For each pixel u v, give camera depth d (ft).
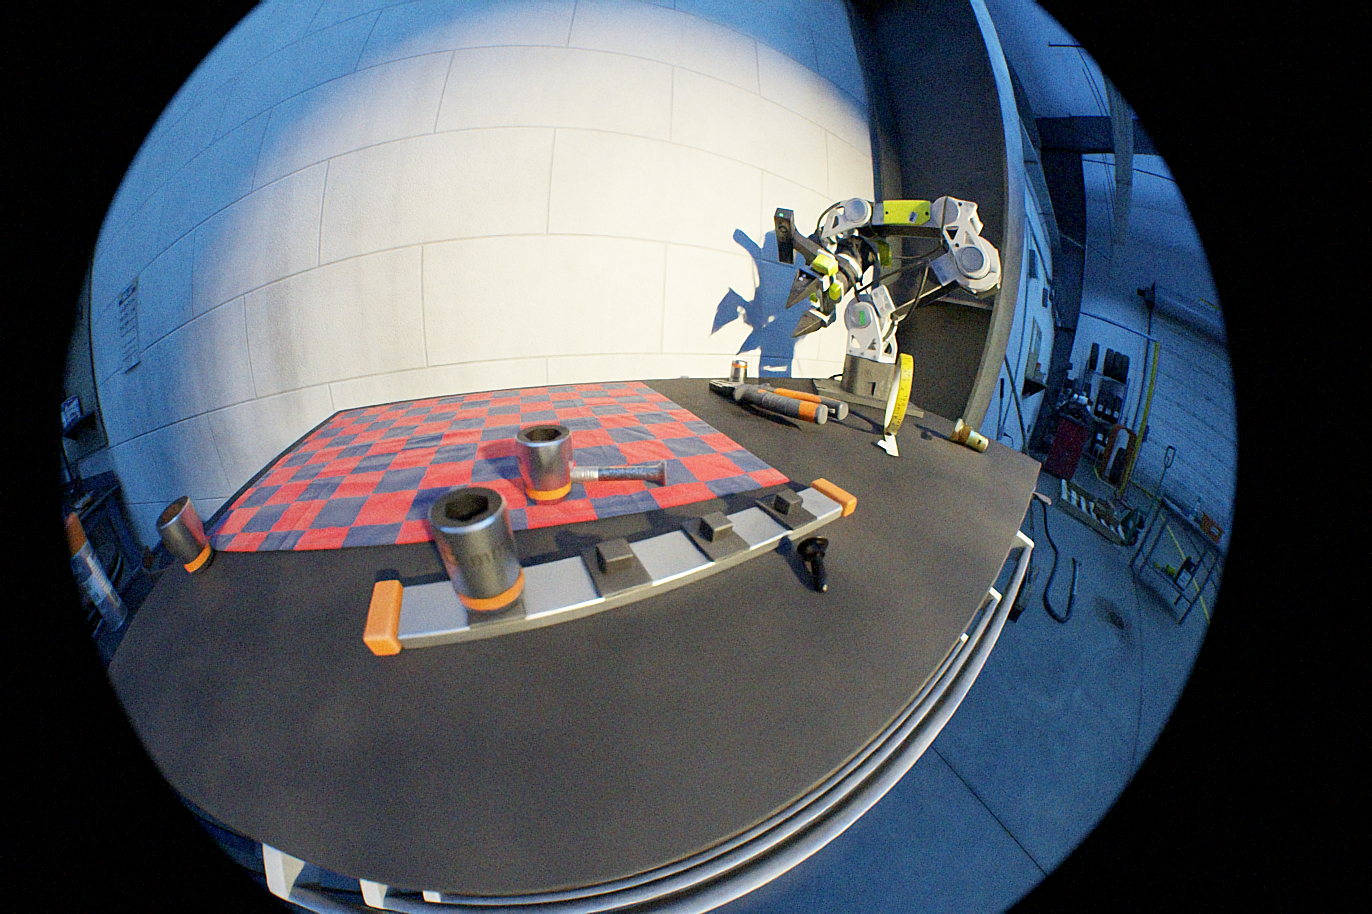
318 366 1.202
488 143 1.101
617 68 1.070
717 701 0.250
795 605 0.362
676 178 1.497
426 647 0.267
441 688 0.228
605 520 0.528
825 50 1.169
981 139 0.869
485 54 0.790
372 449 0.705
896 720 0.739
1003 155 0.697
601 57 1.005
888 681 0.237
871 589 0.371
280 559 0.301
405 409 1.048
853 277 1.343
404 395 1.477
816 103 1.432
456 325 1.454
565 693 0.252
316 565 0.322
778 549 0.467
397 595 0.293
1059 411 7.790
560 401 1.150
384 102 0.721
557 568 0.384
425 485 0.570
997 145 0.773
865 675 0.252
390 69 0.601
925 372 2.141
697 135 1.401
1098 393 8.809
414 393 1.496
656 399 1.221
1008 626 2.645
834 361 2.403
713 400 1.265
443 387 1.547
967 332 1.688
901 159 1.662
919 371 2.198
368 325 1.260
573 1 0.702
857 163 1.744
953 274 0.898
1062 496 5.205
